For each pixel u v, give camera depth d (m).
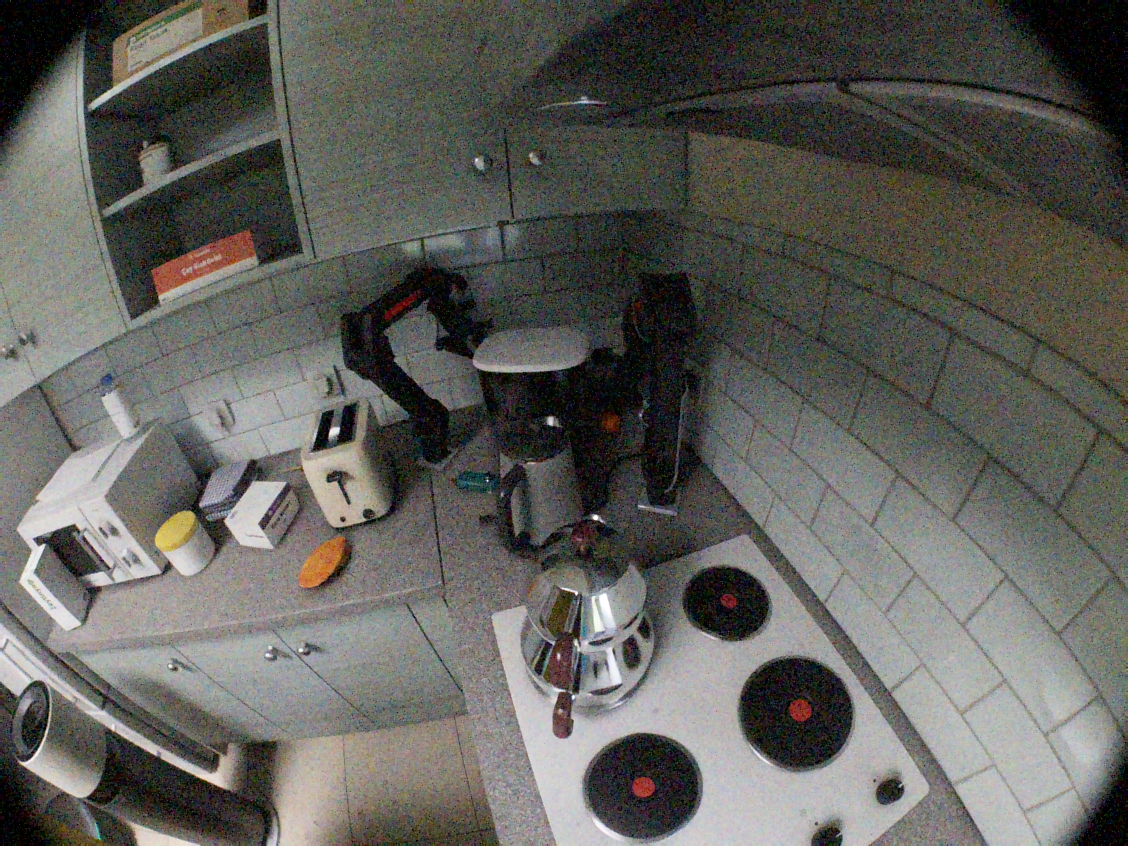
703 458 0.971
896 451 0.450
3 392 0.413
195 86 0.441
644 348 0.964
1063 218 0.144
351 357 0.739
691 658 0.595
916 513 0.430
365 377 0.785
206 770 0.973
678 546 0.787
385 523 0.880
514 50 0.149
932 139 0.123
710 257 0.740
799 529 0.681
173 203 0.623
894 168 0.295
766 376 0.687
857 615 0.556
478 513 0.893
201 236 0.704
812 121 0.170
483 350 0.902
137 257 0.528
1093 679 0.159
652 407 0.775
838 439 0.554
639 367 0.996
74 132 0.262
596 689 0.497
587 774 0.464
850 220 0.422
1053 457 0.234
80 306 0.453
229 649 0.753
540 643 0.517
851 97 0.105
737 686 0.547
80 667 0.619
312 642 0.812
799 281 0.546
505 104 0.199
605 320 1.219
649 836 0.385
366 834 0.959
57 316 0.432
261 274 0.596
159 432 0.824
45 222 0.321
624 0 0.066
